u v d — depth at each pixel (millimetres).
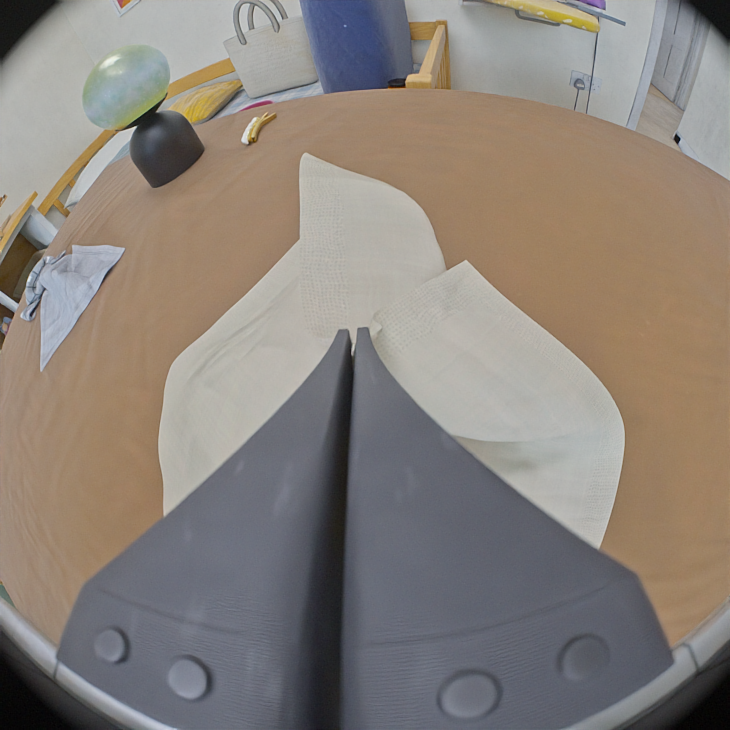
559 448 140
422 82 402
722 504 101
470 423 110
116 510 165
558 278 181
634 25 382
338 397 62
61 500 174
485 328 124
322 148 271
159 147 265
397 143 257
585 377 124
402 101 297
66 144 876
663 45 1203
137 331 221
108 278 263
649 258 176
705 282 159
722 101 564
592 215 197
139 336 218
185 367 174
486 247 197
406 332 114
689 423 130
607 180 211
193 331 208
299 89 932
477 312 128
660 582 98
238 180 275
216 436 128
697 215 184
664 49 1235
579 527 125
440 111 277
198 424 138
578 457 136
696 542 99
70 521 165
